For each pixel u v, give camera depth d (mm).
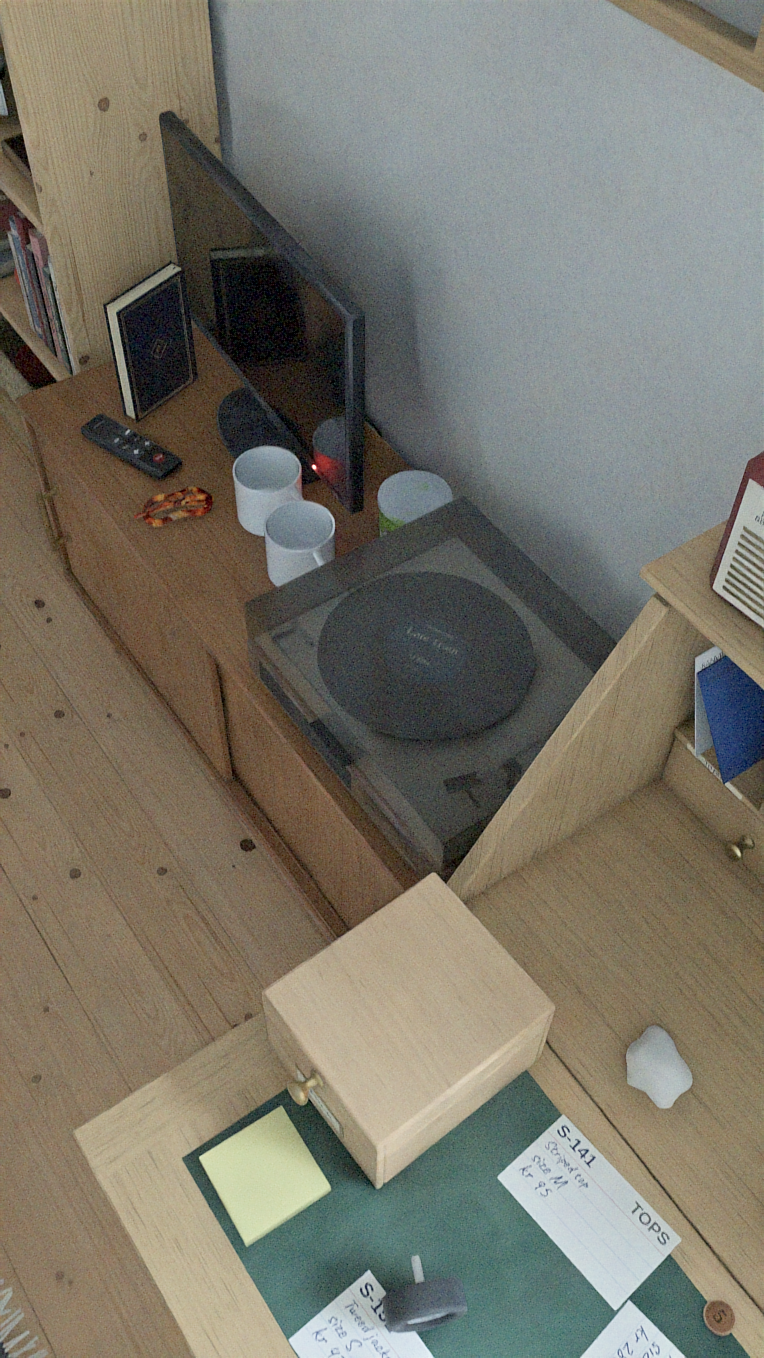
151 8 1591
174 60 1657
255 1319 920
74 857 1990
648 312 1226
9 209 2231
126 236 1796
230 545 1645
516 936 1112
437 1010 955
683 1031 1061
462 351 1542
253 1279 937
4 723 2147
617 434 1357
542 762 1044
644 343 1252
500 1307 928
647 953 1104
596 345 1317
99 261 1797
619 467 1381
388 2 1347
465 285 1471
